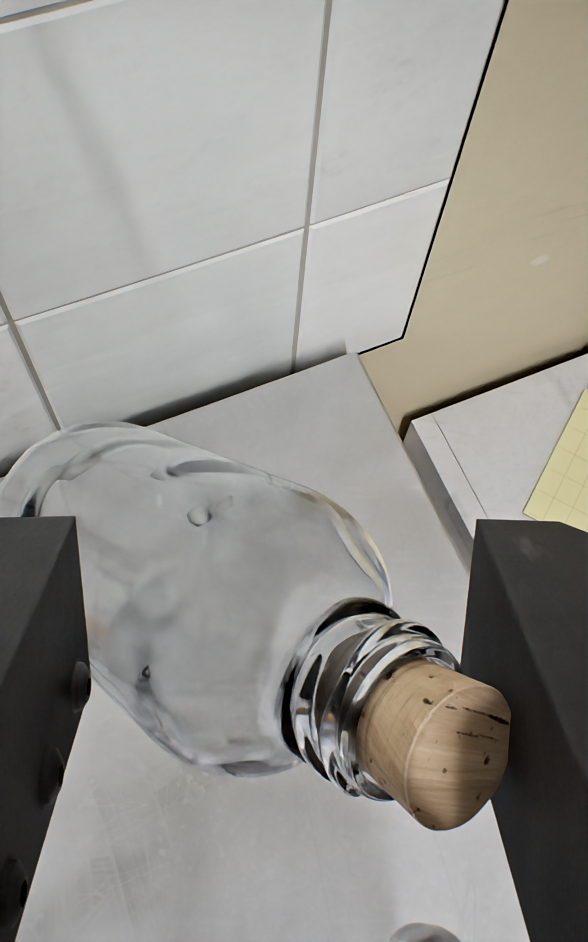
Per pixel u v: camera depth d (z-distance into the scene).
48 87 0.311
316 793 0.439
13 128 0.320
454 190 0.468
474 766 0.092
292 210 0.426
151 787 0.437
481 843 0.434
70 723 0.109
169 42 0.315
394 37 0.357
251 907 0.419
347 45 0.350
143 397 0.524
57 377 0.469
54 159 0.340
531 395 0.710
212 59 0.329
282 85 0.354
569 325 0.698
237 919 0.417
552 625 0.091
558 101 0.438
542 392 0.711
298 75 0.353
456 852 0.432
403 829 0.434
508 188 0.488
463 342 0.643
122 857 0.425
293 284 0.484
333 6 0.333
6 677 0.083
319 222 0.447
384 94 0.383
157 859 0.425
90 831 0.429
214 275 0.447
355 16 0.339
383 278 0.517
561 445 0.692
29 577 0.097
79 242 0.385
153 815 0.432
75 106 0.323
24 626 0.089
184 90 0.336
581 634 0.089
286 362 0.559
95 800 0.434
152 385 0.516
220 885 0.422
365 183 0.431
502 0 0.364
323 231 0.452
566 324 0.693
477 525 0.109
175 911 0.417
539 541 0.106
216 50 0.326
